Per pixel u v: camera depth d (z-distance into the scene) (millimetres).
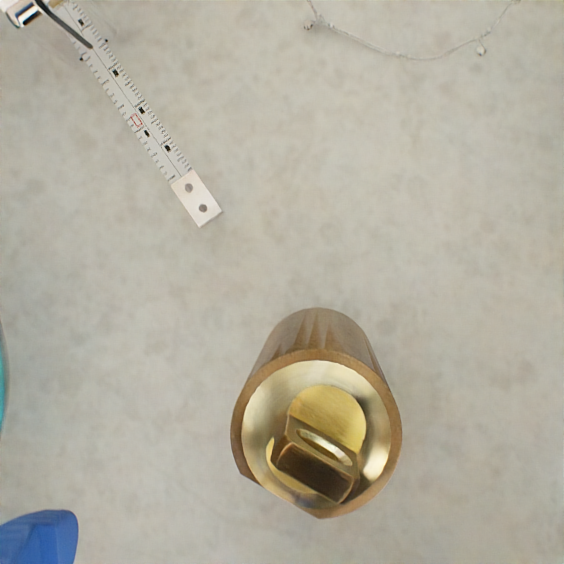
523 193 192
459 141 192
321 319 167
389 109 192
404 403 195
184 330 198
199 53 194
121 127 196
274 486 126
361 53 192
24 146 198
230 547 199
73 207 198
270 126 194
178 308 197
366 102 193
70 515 112
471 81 191
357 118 193
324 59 193
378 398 125
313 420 121
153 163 196
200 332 197
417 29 191
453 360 194
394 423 125
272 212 195
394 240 194
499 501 195
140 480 200
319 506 126
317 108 193
